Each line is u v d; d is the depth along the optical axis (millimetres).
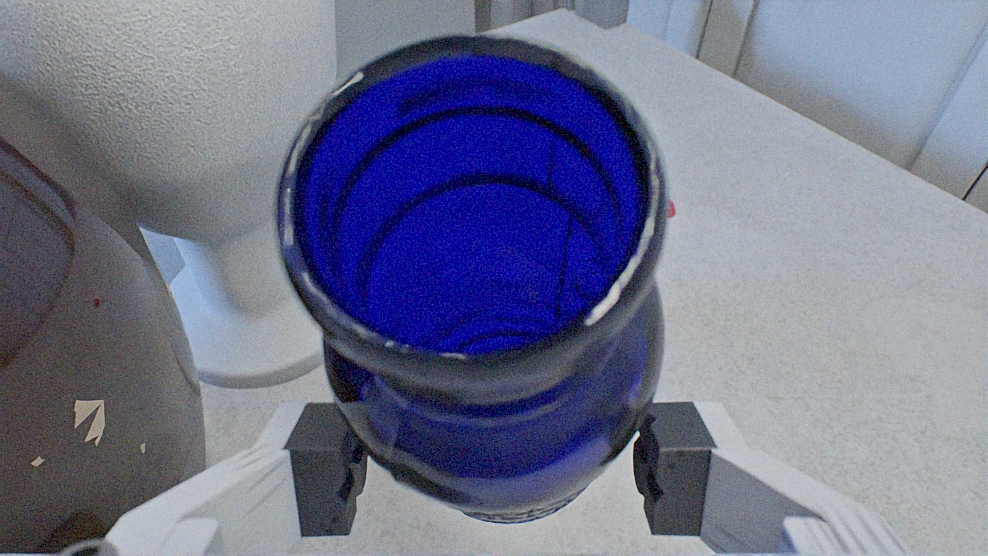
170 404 218
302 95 292
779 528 91
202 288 398
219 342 404
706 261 487
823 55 725
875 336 437
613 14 747
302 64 282
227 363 399
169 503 88
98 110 241
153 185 276
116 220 204
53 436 163
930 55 634
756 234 508
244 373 397
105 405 181
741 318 448
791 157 580
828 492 89
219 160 278
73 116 242
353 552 337
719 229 513
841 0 683
